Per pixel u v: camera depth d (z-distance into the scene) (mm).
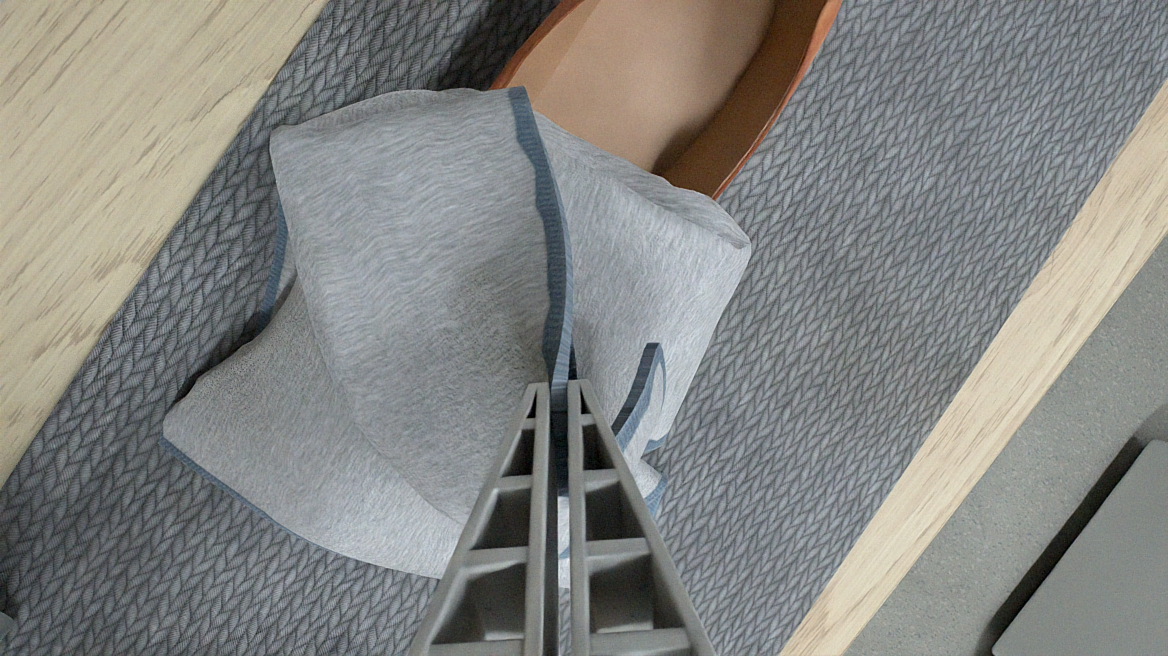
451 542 228
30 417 216
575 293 188
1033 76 270
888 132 260
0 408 214
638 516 93
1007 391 294
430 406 159
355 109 172
